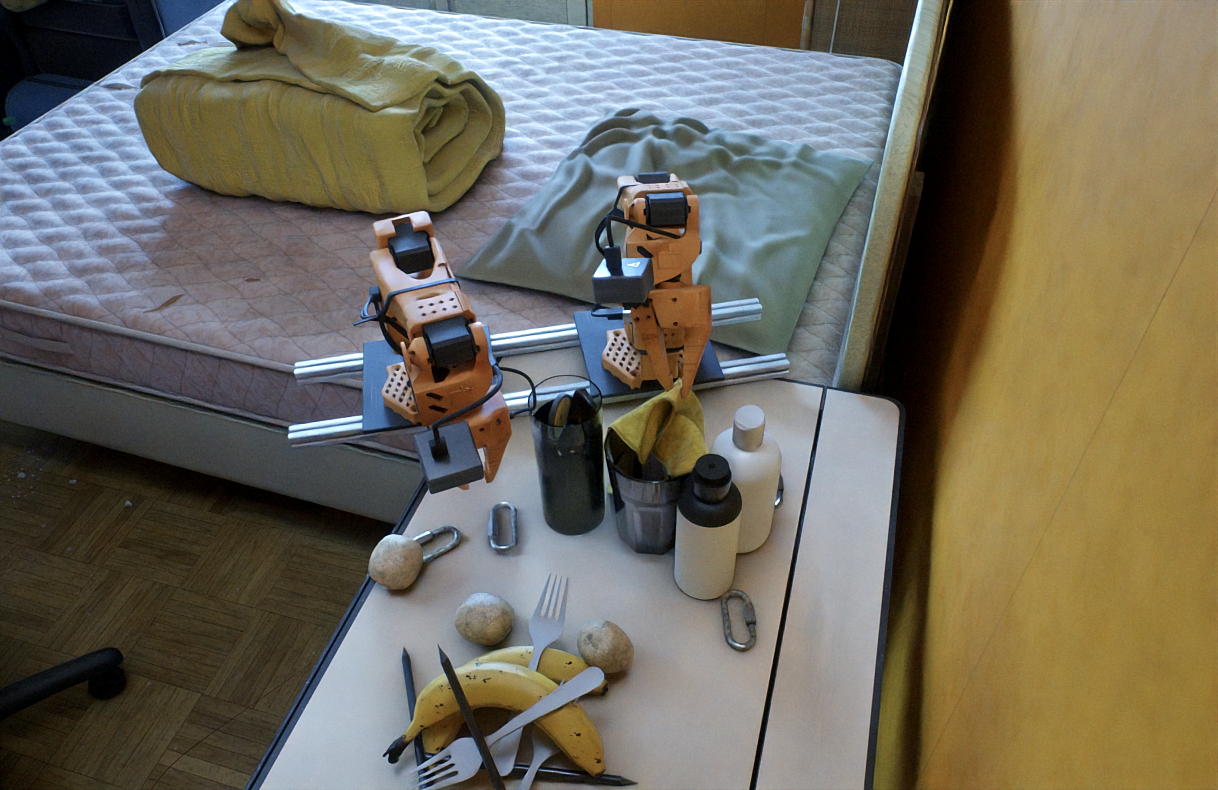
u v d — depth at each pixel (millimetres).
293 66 1758
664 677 778
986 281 850
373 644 809
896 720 897
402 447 1513
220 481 1973
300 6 2534
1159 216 405
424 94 1721
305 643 1681
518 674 712
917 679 818
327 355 1469
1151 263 404
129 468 2009
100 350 1604
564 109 2050
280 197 1763
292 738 749
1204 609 292
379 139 1644
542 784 715
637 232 776
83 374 1680
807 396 1017
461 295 713
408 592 847
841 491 918
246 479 1741
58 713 1597
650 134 1762
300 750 741
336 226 1742
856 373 1022
